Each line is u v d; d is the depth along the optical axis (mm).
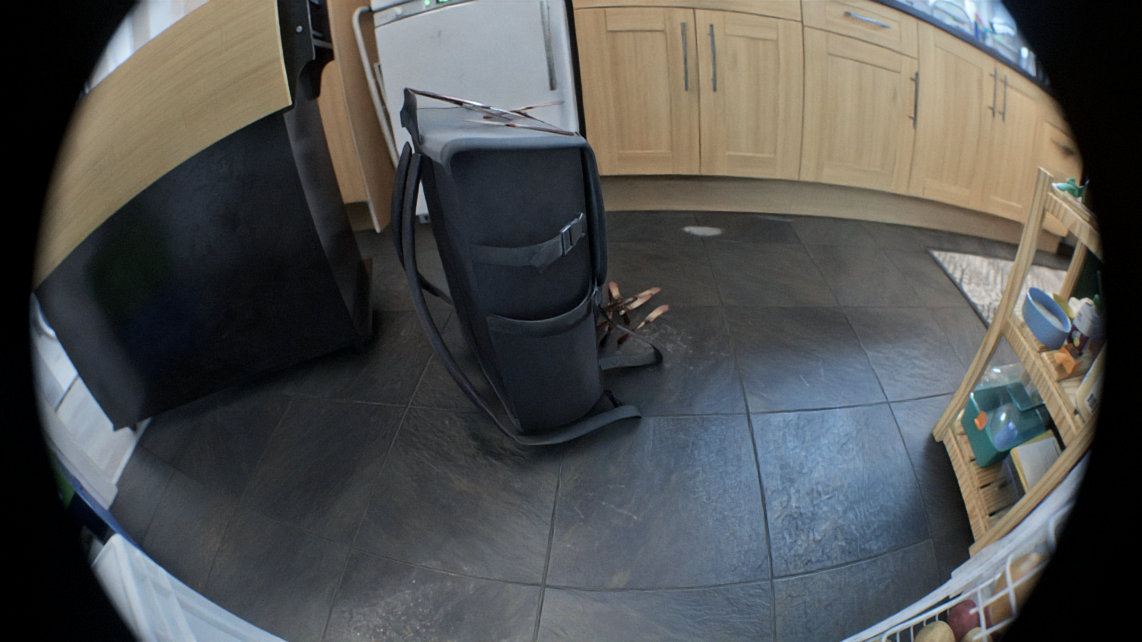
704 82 1101
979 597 135
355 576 537
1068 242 939
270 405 861
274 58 495
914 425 631
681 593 499
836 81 1000
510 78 1118
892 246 1168
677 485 648
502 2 963
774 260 1142
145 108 386
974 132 910
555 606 505
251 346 804
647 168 1305
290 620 447
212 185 586
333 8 1005
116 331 581
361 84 1304
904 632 328
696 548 554
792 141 1164
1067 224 214
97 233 449
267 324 798
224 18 388
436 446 755
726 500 611
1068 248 985
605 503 639
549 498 656
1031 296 364
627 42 1059
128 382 654
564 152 518
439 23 1008
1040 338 313
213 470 690
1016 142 831
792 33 935
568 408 680
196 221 602
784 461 647
